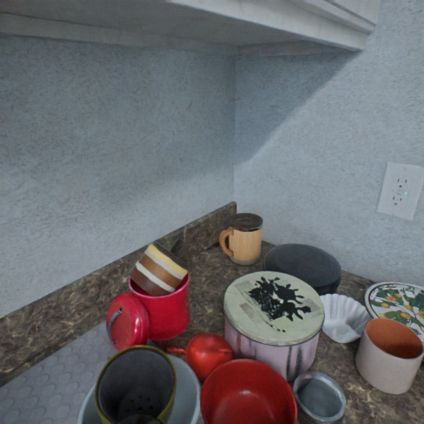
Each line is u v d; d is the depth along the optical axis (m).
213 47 0.624
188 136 0.669
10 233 0.432
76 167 0.485
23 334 0.468
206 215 0.784
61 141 0.455
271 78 0.685
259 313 0.456
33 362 0.488
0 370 0.455
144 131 0.572
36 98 0.414
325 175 0.677
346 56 0.571
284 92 0.676
